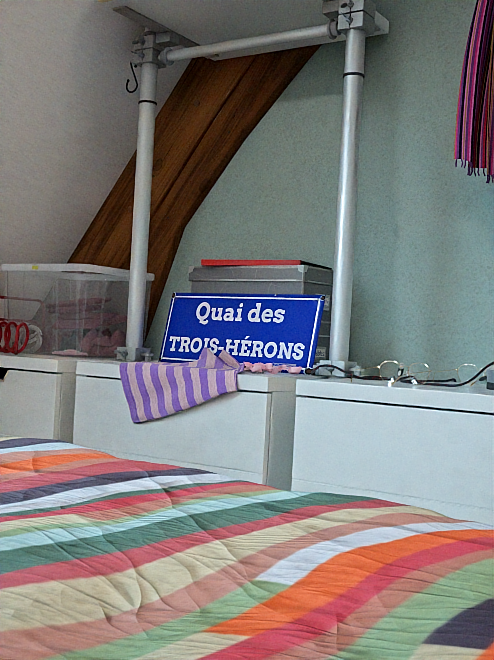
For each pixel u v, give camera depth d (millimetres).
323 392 1772
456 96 2218
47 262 2823
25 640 334
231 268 2303
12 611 360
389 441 1690
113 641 354
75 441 2142
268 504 632
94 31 2326
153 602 409
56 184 2614
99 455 832
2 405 2289
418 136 2270
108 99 2522
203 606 406
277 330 2175
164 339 2394
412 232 2269
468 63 1828
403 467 1672
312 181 2437
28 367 2240
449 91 2229
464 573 445
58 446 844
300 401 1801
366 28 2018
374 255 2325
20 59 2231
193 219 2659
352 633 371
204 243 2633
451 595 409
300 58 2435
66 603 384
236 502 632
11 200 2537
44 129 2439
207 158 2594
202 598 416
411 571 442
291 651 343
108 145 2648
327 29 2062
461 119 1830
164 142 2675
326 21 2213
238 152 2578
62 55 2309
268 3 2115
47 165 2538
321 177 2422
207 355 2131
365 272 2337
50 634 347
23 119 2367
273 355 2163
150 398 2006
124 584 424
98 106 2515
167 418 1989
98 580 421
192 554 477
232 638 358
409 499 1663
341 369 1967
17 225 2621
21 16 2148
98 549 471
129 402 2039
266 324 2200
